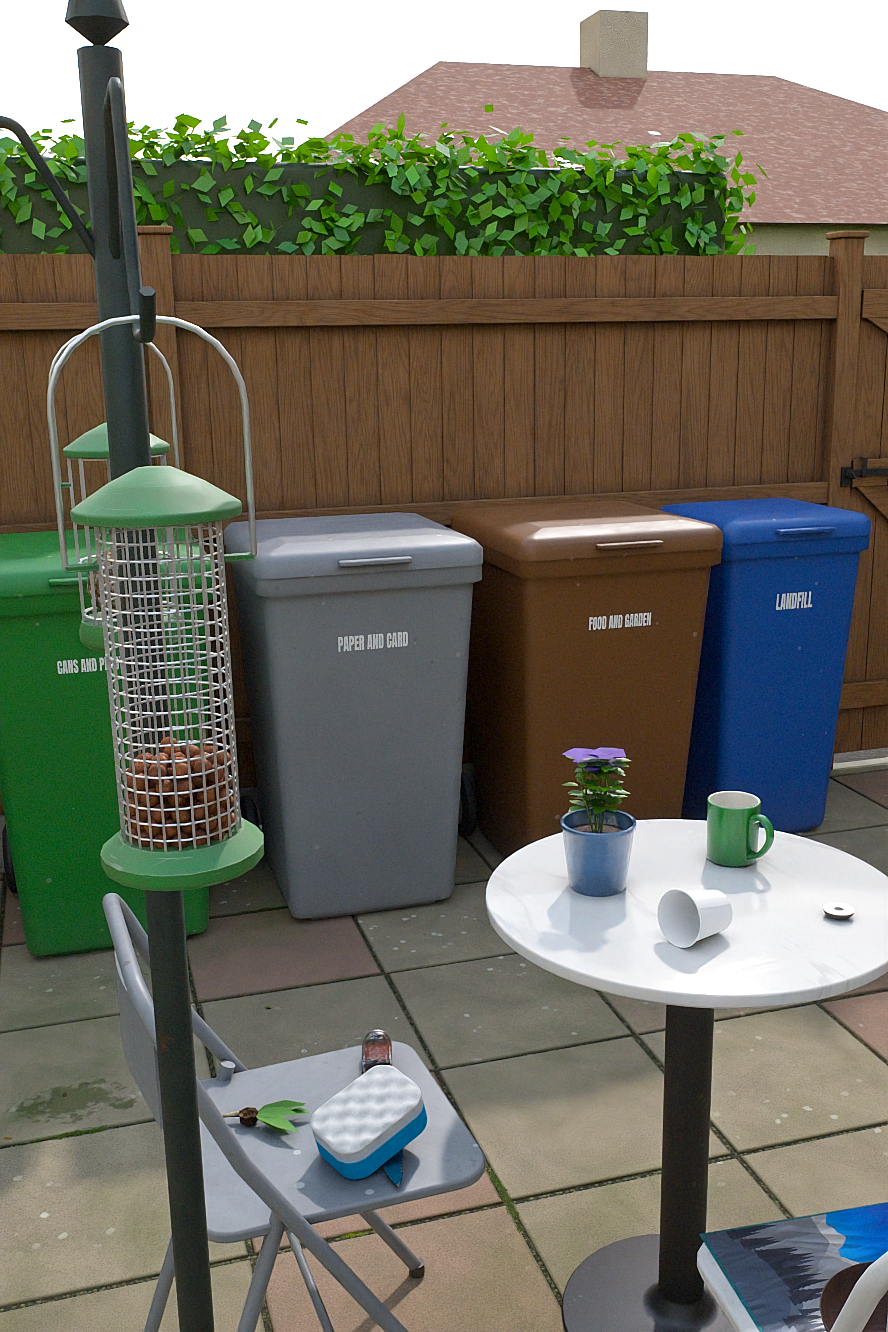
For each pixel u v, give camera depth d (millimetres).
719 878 1904
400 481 3936
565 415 4036
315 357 3776
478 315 3847
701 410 4166
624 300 3966
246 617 3492
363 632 3203
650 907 1811
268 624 3141
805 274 4158
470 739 4202
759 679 3769
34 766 3071
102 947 3302
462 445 3966
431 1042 2842
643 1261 2131
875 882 1880
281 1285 2116
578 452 4078
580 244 7318
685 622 3458
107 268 752
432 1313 2048
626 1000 3008
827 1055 2761
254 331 3710
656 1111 2572
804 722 3860
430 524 3470
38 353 3560
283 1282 2122
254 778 4023
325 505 3886
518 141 7119
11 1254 2199
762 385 4208
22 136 730
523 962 3200
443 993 3054
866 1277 1083
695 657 3502
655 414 4121
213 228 6754
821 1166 2393
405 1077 1716
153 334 562
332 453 3857
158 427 3651
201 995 3065
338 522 3503
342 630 3186
